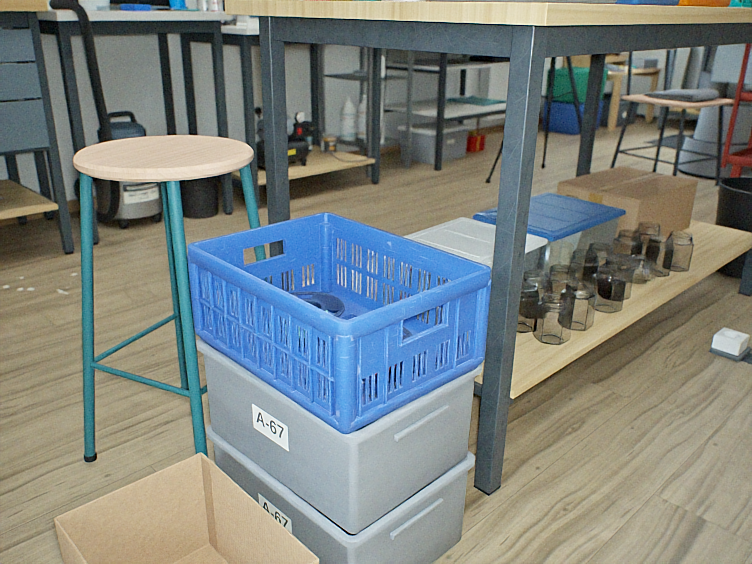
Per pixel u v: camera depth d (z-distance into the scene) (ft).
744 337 6.193
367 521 3.264
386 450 3.206
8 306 7.006
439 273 3.598
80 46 9.626
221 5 9.443
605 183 7.064
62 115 9.717
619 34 3.971
